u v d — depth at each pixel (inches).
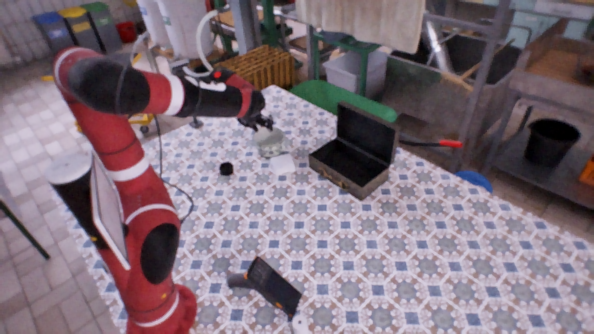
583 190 87.35
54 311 78.90
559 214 92.53
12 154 127.06
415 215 51.66
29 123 143.39
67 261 89.26
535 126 96.49
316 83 110.67
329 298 42.33
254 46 130.97
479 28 70.83
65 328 75.71
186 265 47.06
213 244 49.52
